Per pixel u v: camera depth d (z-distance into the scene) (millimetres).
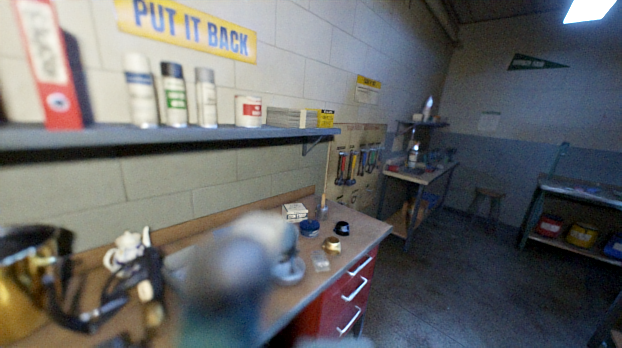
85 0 606
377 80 1895
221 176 1047
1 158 573
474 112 3307
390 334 1563
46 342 527
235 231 253
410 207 2973
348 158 1834
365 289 1276
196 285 210
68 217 695
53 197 659
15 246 582
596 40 2471
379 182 2540
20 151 592
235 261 218
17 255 587
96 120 684
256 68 1035
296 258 850
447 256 2527
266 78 1088
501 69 3028
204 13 819
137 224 841
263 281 228
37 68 447
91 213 733
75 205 699
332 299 957
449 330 1633
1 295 474
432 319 1710
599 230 2459
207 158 975
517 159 3078
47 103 469
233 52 934
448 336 1589
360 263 1099
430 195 3574
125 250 707
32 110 589
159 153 833
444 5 2549
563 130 2749
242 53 963
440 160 3437
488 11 2820
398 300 1859
